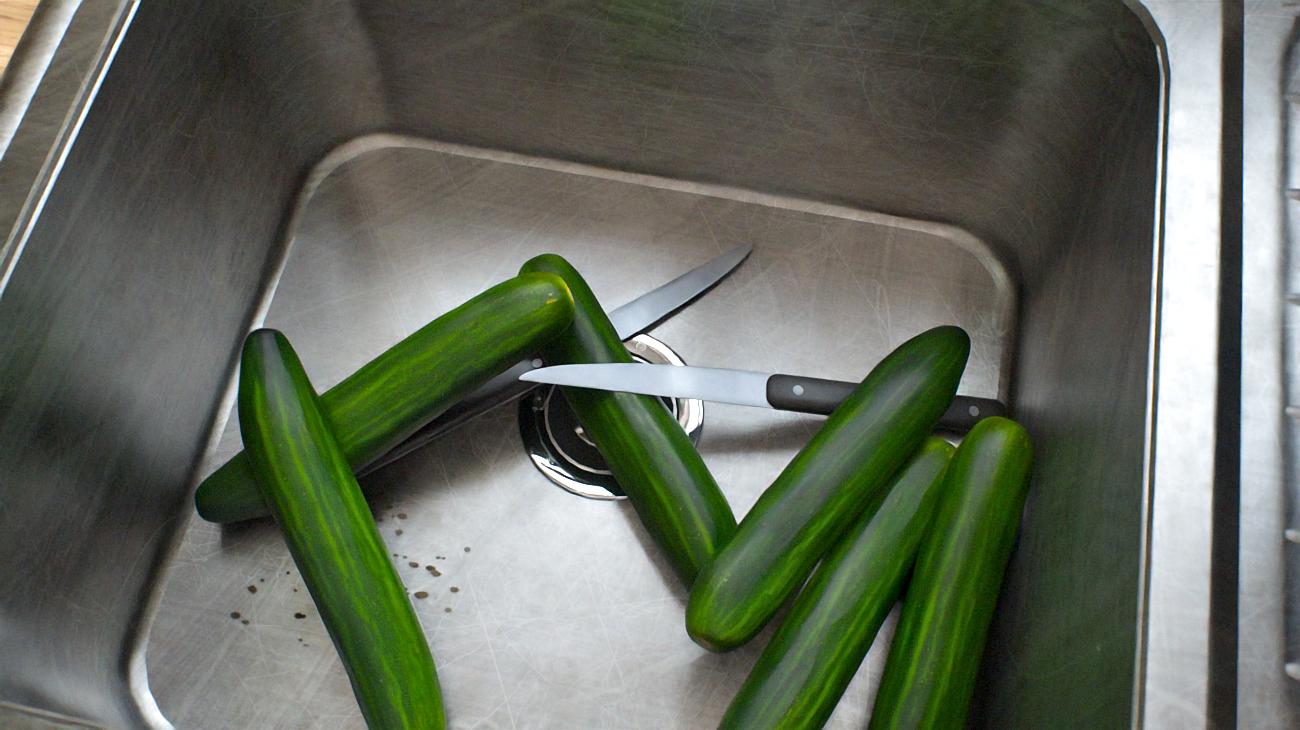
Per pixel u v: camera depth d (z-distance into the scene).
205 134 0.596
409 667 0.556
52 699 0.504
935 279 0.674
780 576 0.549
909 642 0.548
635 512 0.621
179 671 0.591
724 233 0.688
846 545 0.575
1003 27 0.565
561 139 0.692
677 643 0.594
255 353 0.565
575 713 0.581
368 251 0.686
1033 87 0.587
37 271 0.490
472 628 0.598
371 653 0.549
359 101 0.692
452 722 0.580
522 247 0.685
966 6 0.559
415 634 0.563
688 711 0.581
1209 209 0.476
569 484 0.626
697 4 0.590
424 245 0.687
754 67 0.617
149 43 0.541
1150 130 0.505
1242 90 0.507
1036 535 0.548
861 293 0.671
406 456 0.635
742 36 0.601
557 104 0.669
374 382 0.591
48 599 0.527
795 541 0.554
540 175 0.705
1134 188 0.511
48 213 0.491
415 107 0.694
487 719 0.580
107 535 0.564
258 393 0.559
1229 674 0.407
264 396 0.558
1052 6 0.548
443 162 0.709
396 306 0.671
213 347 0.633
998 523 0.557
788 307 0.668
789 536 0.554
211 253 0.618
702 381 0.612
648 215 0.693
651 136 0.675
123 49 0.523
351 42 0.657
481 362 0.590
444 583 0.608
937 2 0.560
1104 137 0.562
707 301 0.670
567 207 0.696
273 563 0.613
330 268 0.681
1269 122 0.501
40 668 0.512
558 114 0.675
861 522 0.580
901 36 0.581
